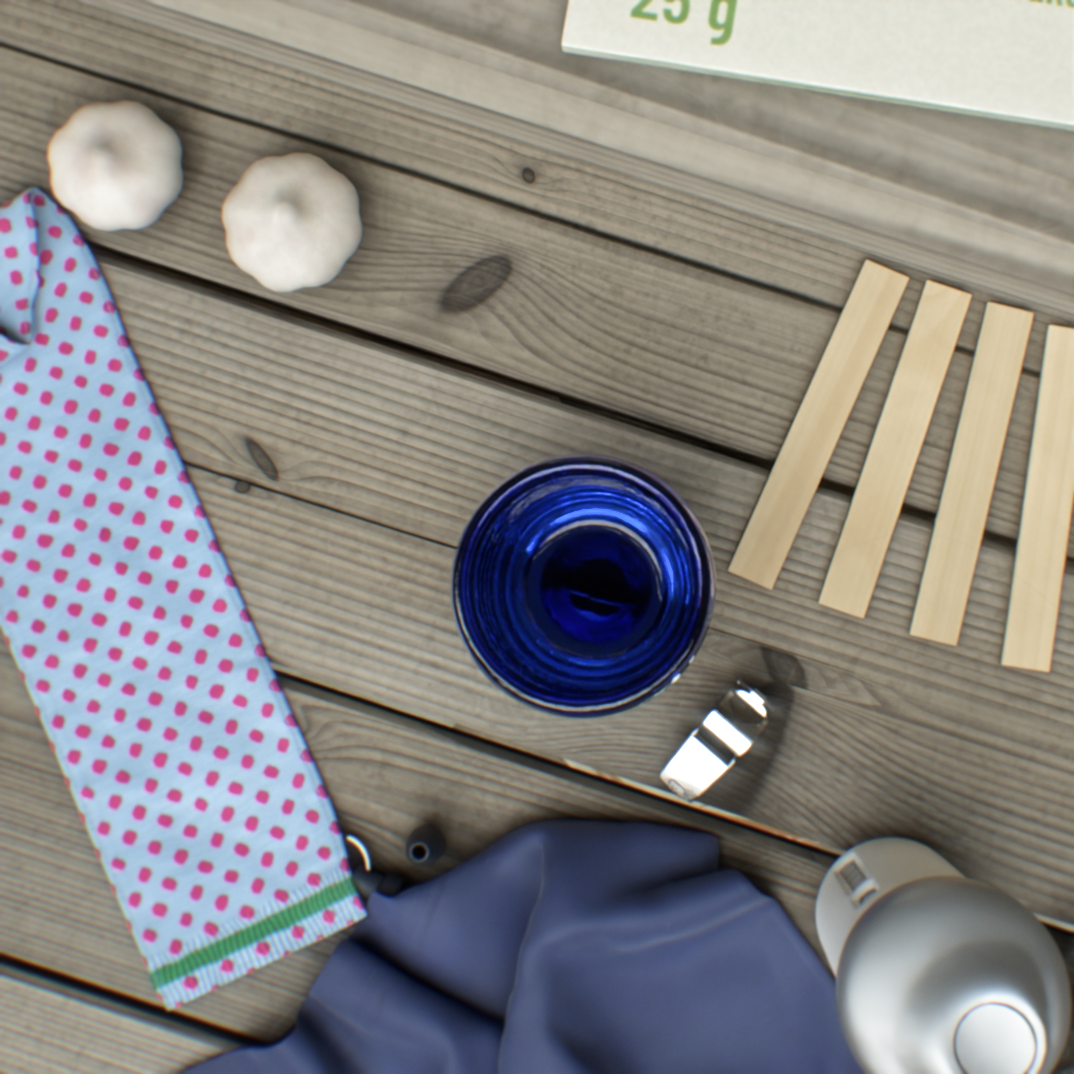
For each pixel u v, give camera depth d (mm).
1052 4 243
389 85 253
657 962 713
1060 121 241
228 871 720
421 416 743
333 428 743
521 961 691
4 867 722
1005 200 243
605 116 245
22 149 756
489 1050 700
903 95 241
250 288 751
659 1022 712
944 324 745
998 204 243
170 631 731
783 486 737
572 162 756
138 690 728
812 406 741
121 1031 716
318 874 716
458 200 754
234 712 727
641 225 753
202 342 746
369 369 745
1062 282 245
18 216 738
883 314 745
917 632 731
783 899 722
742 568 734
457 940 705
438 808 726
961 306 746
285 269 720
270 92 759
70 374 741
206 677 729
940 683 732
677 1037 713
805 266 752
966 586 733
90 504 736
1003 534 743
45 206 749
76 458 738
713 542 738
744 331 749
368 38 246
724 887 698
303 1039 696
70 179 722
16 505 735
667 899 696
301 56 253
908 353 744
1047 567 734
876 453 739
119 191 721
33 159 756
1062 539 735
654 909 693
